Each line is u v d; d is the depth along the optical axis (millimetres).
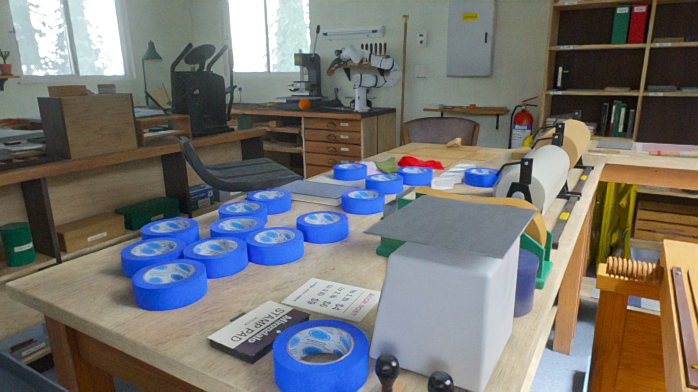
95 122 2071
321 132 4018
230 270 847
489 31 3604
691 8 3031
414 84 4136
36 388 640
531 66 3613
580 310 2427
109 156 2074
